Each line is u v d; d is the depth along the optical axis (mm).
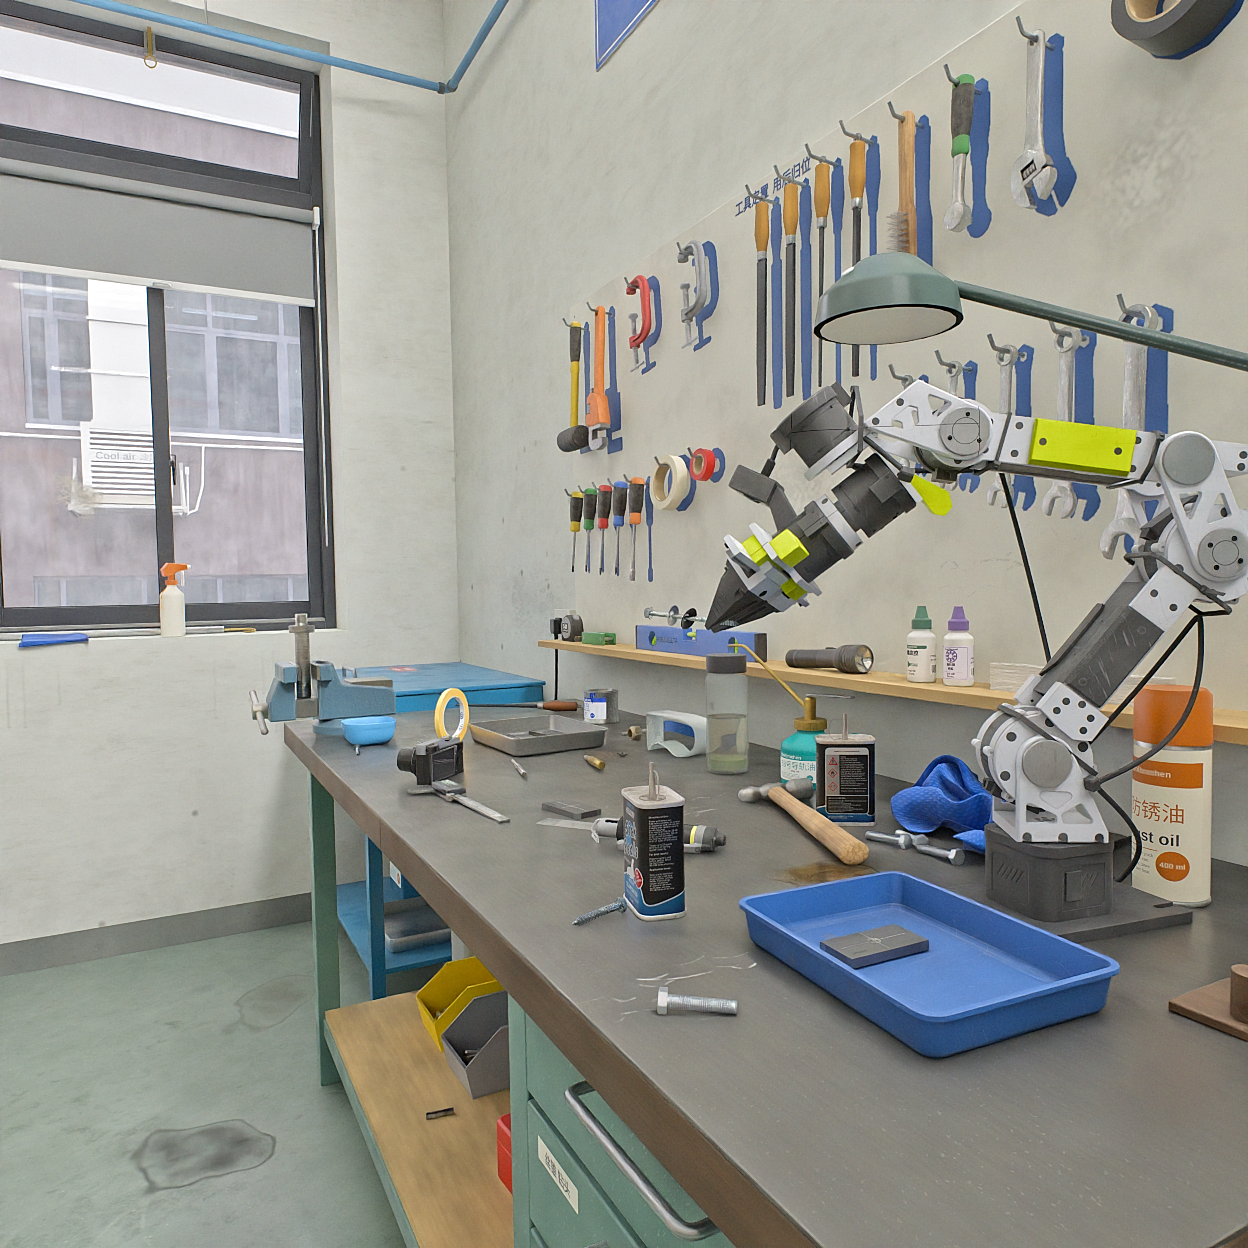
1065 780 780
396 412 3238
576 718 2006
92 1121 1977
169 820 2938
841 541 809
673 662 1734
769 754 1608
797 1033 613
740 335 1689
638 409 2046
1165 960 720
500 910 855
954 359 1247
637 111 2040
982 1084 548
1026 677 1098
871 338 977
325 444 3341
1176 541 768
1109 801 779
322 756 1660
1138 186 1010
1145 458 767
